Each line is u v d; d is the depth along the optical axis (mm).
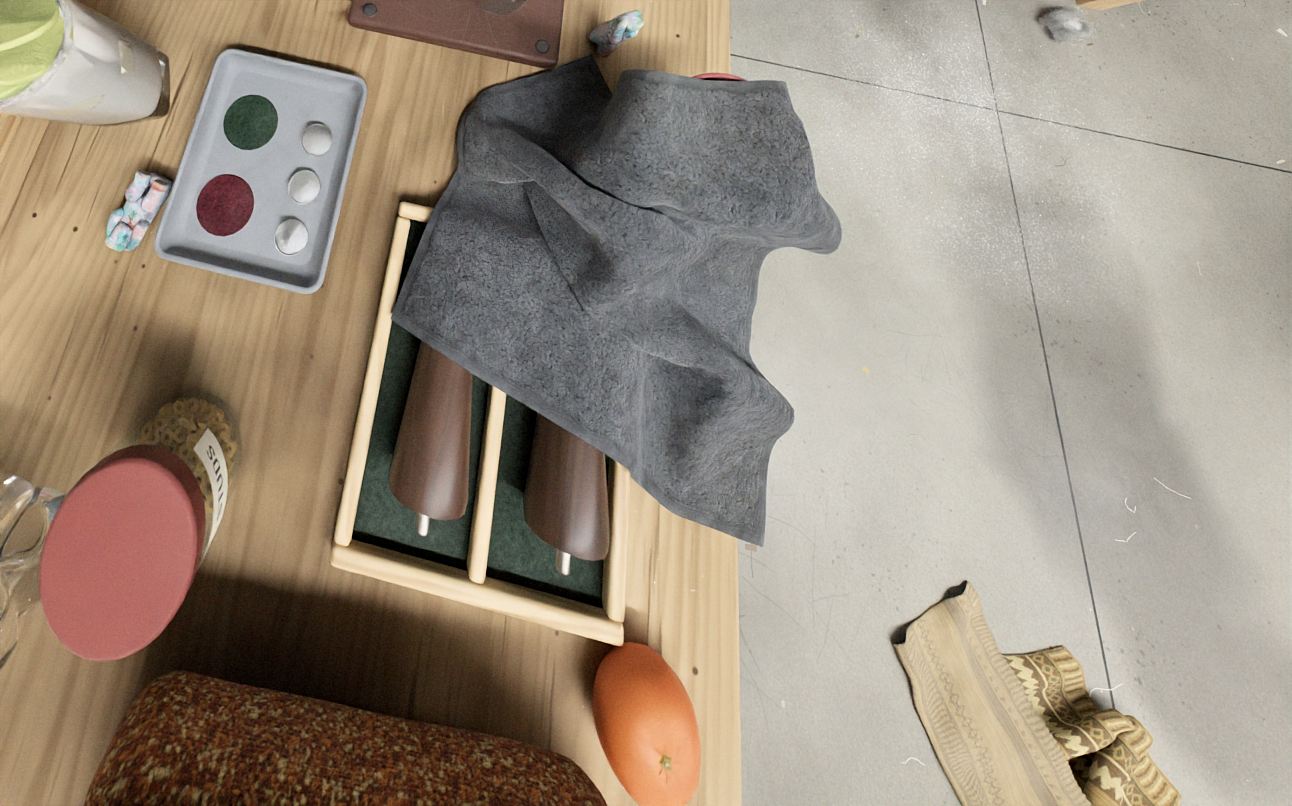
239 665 273
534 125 365
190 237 340
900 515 977
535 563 286
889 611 929
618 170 278
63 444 304
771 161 269
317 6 402
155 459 237
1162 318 1101
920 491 990
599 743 265
